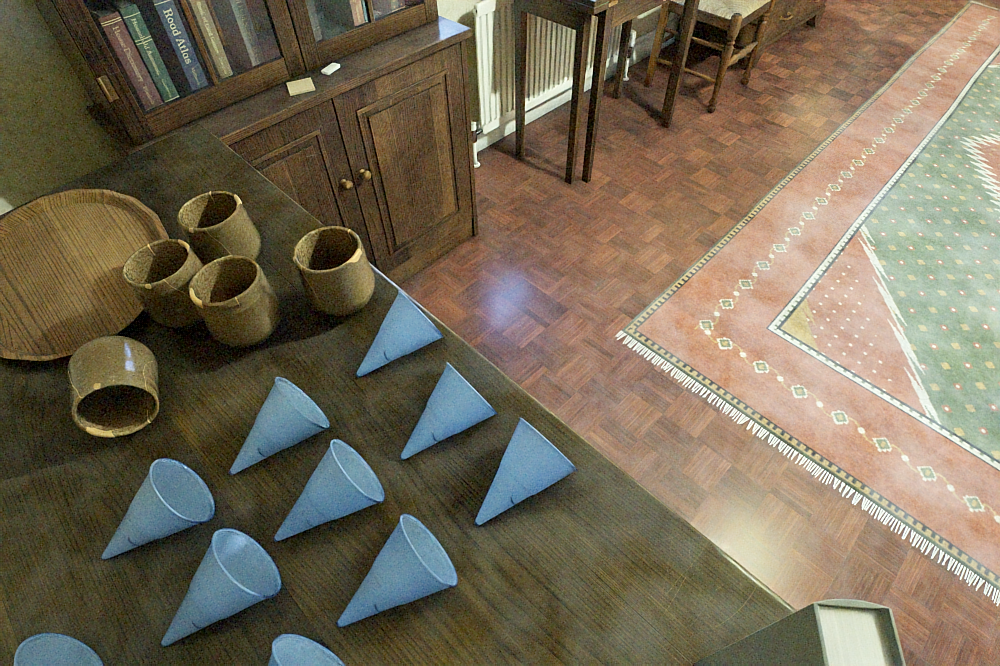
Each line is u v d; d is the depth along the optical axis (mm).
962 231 2049
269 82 1278
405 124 1520
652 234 2064
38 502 487
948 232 2046
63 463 512
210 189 784
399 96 1457
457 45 1500
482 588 438
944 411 1551
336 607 430
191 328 618
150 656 407
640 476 1458
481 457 512
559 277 1930
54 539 465
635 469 1471
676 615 422
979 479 1416
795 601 1249
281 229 723
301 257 586
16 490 494
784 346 1715
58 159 1309
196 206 638
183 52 1173
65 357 594
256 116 1209
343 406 549
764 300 1838
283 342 602
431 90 1518
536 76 2313
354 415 542
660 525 468
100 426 510
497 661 405
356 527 471
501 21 1998
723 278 1906
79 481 500
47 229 733
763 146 2430
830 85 2790
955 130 2509
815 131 2508
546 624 420
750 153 2396
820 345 1714
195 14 1150
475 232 2058
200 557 456
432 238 1894
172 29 1132
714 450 1501
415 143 1587
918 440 1496
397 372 574
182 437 529
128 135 1137
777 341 1728
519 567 448
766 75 2858
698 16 2378
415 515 478
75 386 479
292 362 585
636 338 1748
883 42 3133
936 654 1163
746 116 2594
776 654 269
